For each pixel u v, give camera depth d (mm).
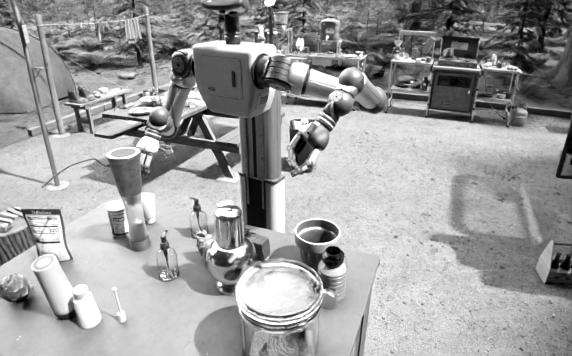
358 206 3471
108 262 1220
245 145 1795
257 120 1716
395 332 2161
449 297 2413
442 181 3952
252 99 1453
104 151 4700
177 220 1452
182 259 1236
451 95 5799
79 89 5248
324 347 926
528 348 2023
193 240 1333
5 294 987
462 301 2377
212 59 1467
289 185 3851
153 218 1426
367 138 5160
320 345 931
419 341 2099
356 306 1050
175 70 1606
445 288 2490
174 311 1031
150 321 997
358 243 2948
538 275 2581
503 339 2087
